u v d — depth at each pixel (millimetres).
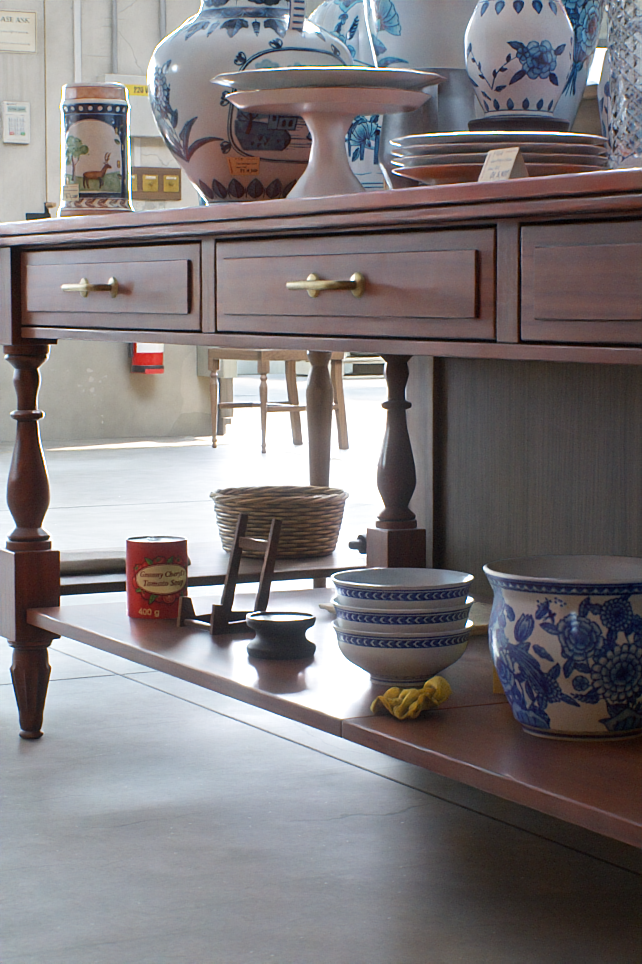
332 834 2723
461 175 2214
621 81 2826
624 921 2343
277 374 18641
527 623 2269
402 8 2945
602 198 1885
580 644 2243
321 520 3875
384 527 3564
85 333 3010
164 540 3195
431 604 2572
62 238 2990
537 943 2264
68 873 2541
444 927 2322
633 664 2252
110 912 2380
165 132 2889
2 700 3629
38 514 3277
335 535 3922
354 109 2539
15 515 3278
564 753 2226
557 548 3316
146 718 3472
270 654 2800
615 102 2837
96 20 10146
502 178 2056
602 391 3198
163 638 2977
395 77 2493
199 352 10469
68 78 10104
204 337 2673
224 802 2896
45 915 2369
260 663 2774
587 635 2242
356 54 3287
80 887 2481
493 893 2454
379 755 3191
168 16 10309
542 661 2259
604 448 3199
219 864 2580
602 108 2866
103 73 10181
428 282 2196
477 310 2123
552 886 2482
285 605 3293
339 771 3084
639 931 2306
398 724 2378
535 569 2423
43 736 3332
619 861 2592
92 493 7428
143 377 10385
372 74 2474
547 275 2010
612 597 2241
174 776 3053
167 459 8966
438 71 2703
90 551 3992
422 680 2619
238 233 2587
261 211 2439
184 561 3175
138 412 10387
